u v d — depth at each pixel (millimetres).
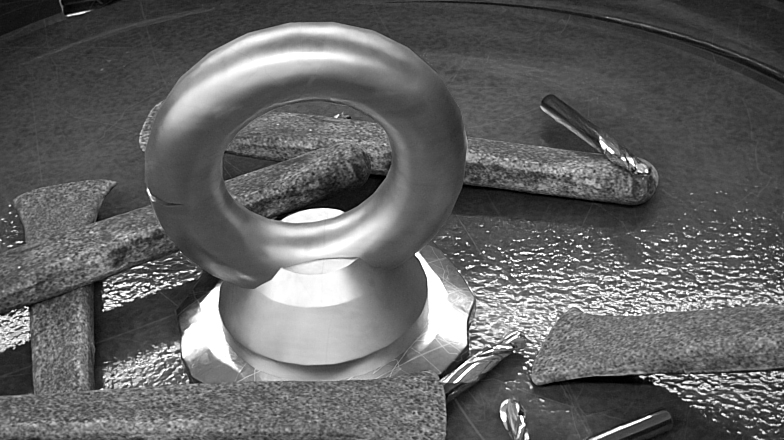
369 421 469
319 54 448
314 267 486
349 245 488
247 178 533
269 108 456
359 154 535
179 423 465
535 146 558
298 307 484
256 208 528
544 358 497
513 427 467
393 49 457
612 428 473
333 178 532
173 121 456
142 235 519
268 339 487
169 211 470
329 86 451
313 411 470
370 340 486
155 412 467
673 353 475
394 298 491
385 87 454
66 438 465
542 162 550
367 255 488
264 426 466
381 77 453
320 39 450
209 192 470
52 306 516
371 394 477
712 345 470
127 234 519
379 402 475
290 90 450
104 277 521
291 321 485
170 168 462
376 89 454
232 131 458
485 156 552
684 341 475
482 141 559
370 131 562
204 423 465
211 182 469
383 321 488
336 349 484
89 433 464
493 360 494
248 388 475
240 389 474
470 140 559
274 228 489
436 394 480
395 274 495
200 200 469
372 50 452
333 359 484
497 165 551
